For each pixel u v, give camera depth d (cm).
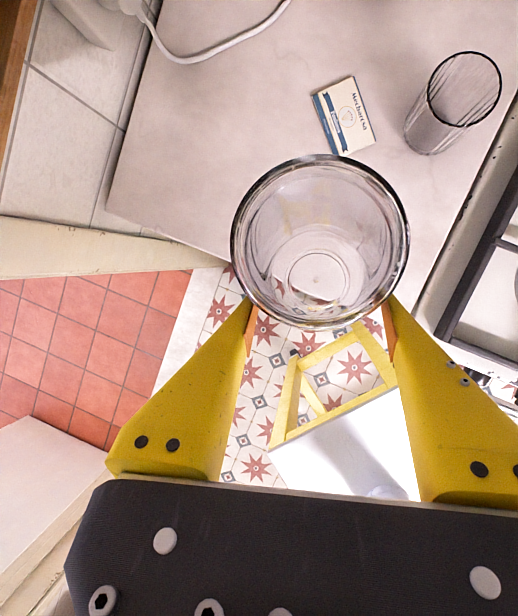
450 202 41.5
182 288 142.5
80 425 161.0
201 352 14.2
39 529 114.2
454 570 7.2
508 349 44.3
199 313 142.7
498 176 41.3
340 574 7.4
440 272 44.0
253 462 150.4
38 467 137.1
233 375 13.5
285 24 41.1
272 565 7.7
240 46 42.2
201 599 7.3
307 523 8.3
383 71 40.3
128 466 10.7
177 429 11.0
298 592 7.2
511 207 38.6
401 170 41.7
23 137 33.9
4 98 23.3
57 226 41.5
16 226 35.8
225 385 12.8
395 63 40.0
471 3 37.9
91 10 32.0
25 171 35.6
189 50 43.2
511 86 38.6
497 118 39.3
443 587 7.0
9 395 164.4
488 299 43.7
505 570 7.2
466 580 7.1
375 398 61.4
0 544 105.3
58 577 93.1
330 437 63.4
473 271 40.8
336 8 40.0
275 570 7.6
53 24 32.2
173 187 46.3
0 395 165.3
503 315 43.7
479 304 43.9
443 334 42.1
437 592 7.0
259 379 143.8
